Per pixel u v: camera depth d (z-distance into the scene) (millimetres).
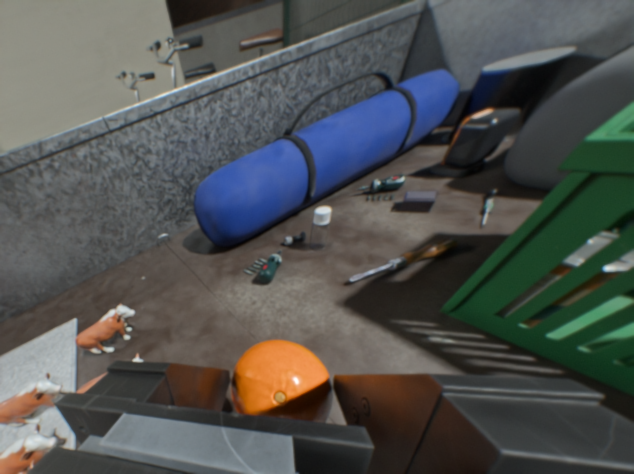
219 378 127
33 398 320
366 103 574
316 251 500
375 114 564
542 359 256
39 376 450
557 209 195
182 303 497
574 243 197
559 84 593
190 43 878
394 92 589
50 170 510
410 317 333
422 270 387
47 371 454
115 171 572
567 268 213
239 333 397
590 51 540
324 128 536
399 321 333
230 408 310
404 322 330
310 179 536
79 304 612
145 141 565
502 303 262
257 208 513
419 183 582
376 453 76
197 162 658
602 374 226
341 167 569
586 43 539
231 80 574
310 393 118
